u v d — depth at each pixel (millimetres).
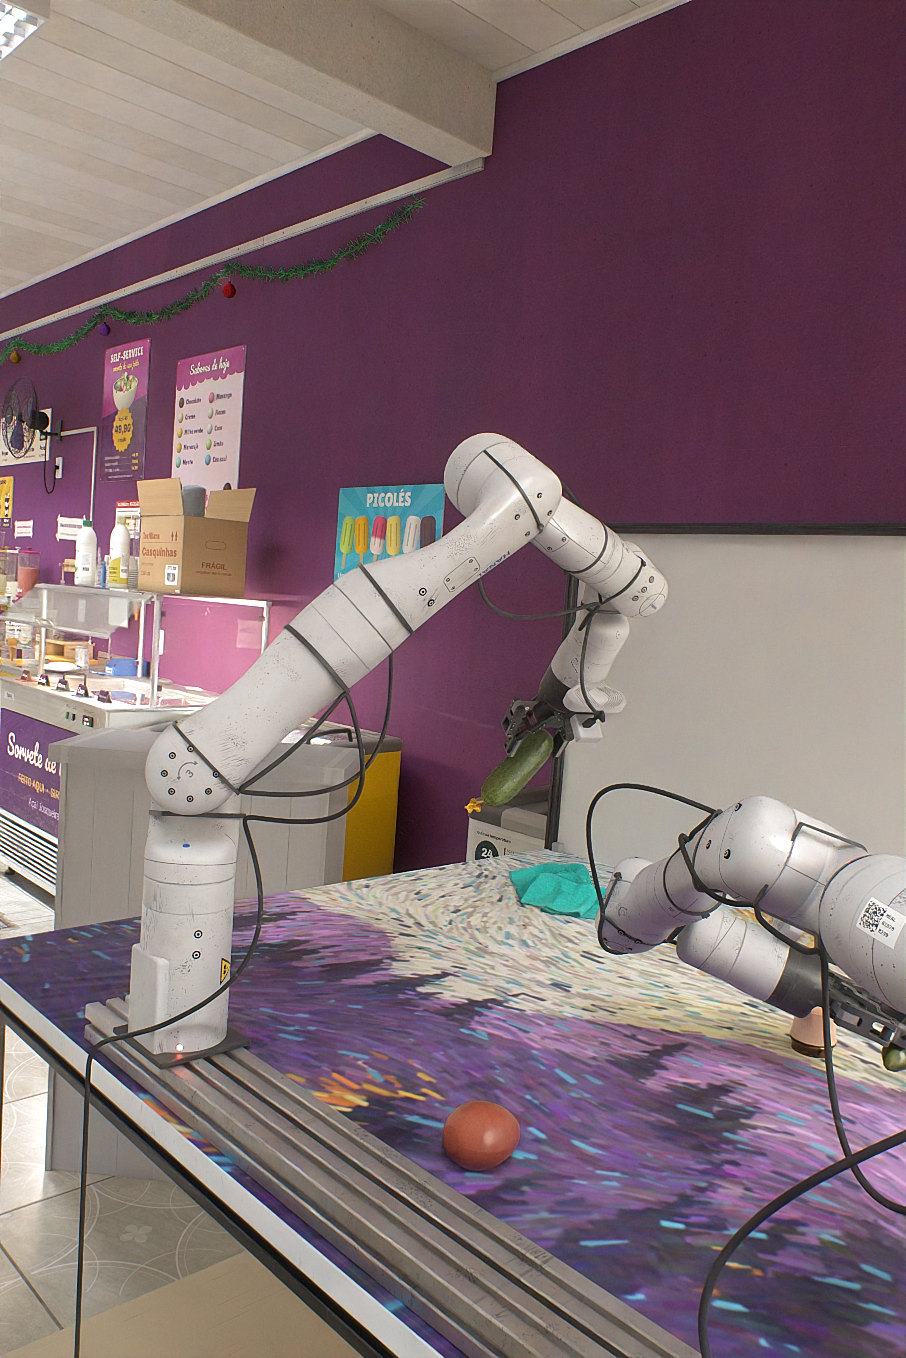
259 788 2275
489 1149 922
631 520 3022
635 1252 840
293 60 2902
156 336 5124
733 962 1124
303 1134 910
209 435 4740
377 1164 870
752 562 1880
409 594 1021
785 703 1832
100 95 3764
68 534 5876
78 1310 1045
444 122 3281
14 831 4457
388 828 3611
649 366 2975
